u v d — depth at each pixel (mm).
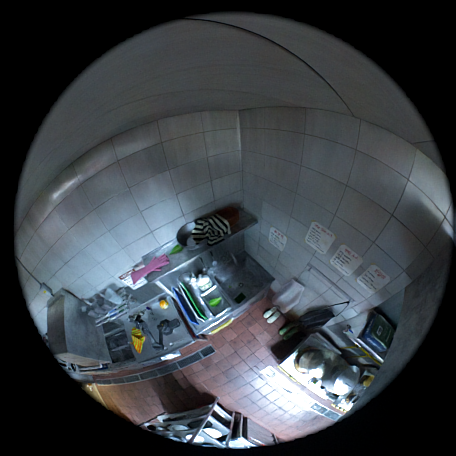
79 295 616
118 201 668
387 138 198
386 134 192
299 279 1213
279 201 1004
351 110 217
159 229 996
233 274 2005
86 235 573
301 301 1335
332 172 550
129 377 830
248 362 1381
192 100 341
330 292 896
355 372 414
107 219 661
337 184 558
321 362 735
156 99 215
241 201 1410
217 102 451
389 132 172
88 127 132
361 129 288
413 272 222
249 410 644
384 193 338
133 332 1047
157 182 793
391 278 375
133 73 55
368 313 551
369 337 357
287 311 1765
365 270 557
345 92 114
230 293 1789
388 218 356
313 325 1222
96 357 317
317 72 86
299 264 1127
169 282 1398
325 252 822
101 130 224
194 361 1394
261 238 1476
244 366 1331
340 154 457
